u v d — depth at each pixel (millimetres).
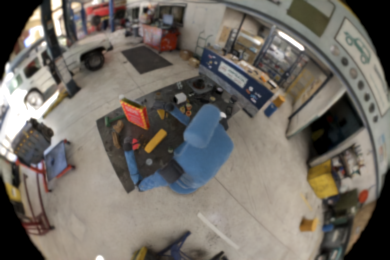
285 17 1144
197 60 3464
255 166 2038
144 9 4127
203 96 1500
